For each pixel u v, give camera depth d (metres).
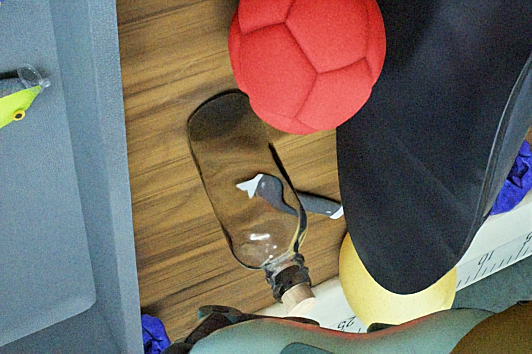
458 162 0.403
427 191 0.427
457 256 0.428
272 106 0.354
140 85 0.399
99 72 0.298
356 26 0.344
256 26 0.349
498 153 0.391
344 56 0.343
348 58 0.344
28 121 0.375
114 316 0.470
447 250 0.432
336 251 0.650
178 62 0.400
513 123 0.395
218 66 0.416
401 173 0.439
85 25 0.282
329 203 0.571
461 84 0.389
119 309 0.444
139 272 0.532
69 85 0.344
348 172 0.476
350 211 0.492
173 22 0.378
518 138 0.406
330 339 0.197
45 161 0.401
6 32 0.330
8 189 0.403
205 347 0.211
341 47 0.341
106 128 0.323
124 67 0.385
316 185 0.555
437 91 0.400
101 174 0.351
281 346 0.199
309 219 0.588
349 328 0.756
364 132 0.450
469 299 0.851
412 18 0.400
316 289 0.677
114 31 0.287
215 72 0.419
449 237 0.427
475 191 0.401
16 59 0.344
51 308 0.505
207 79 0.420
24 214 0.424
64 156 0.400
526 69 0.367
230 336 0.209
